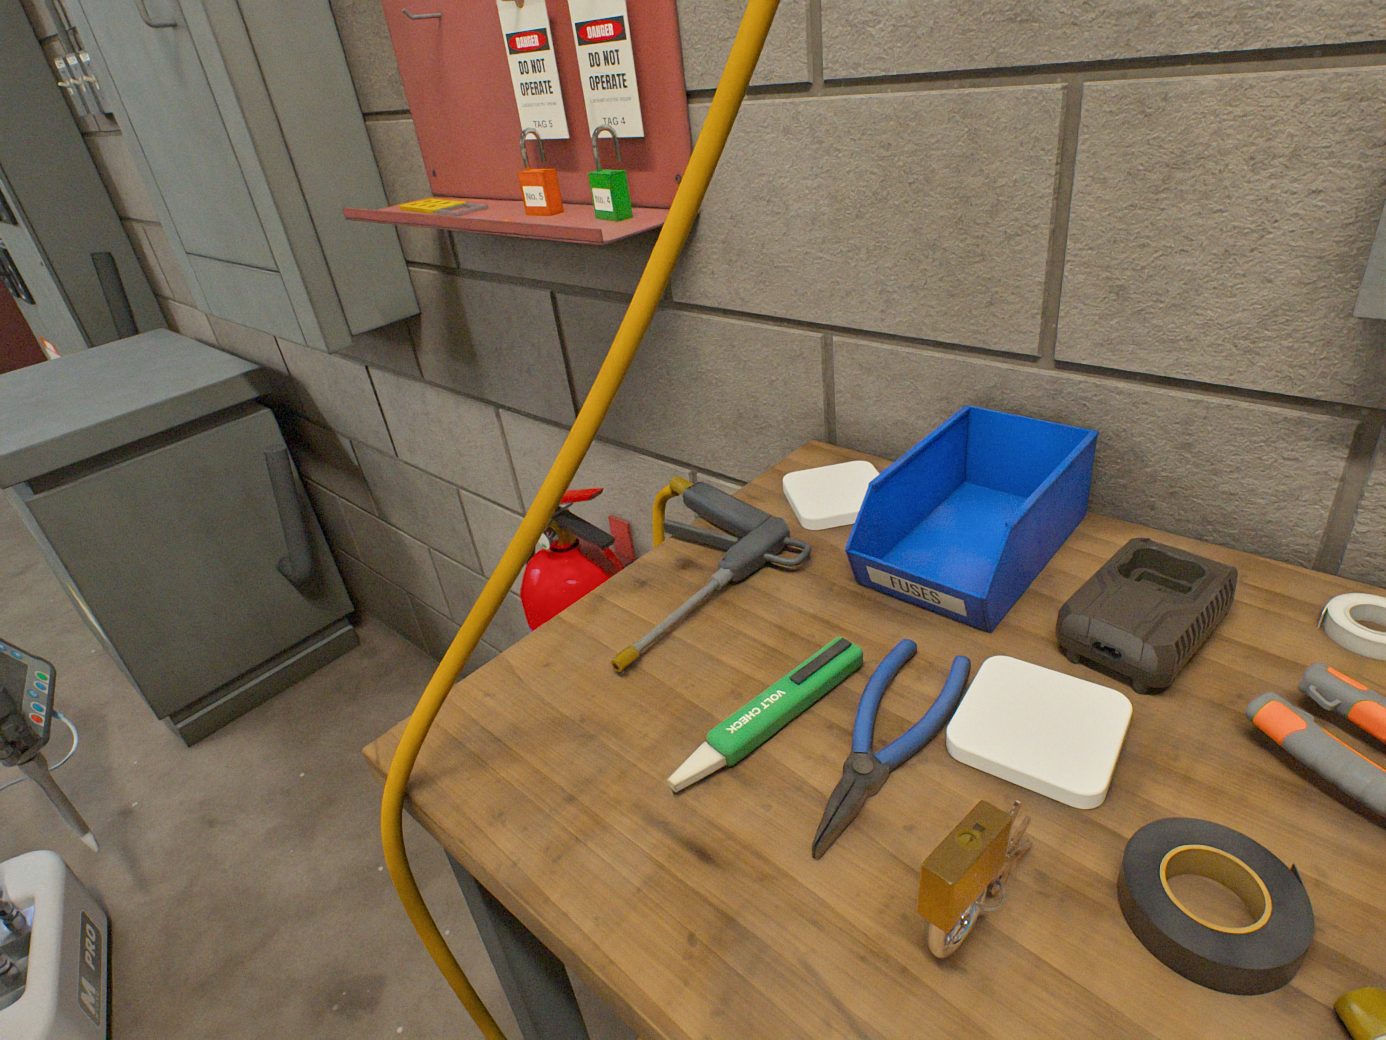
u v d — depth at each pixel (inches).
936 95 23.28
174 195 50.58
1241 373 21.21
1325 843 15.21
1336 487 20.96
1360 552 21.24
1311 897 14.37
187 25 39.02
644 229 29.12
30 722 57.26
